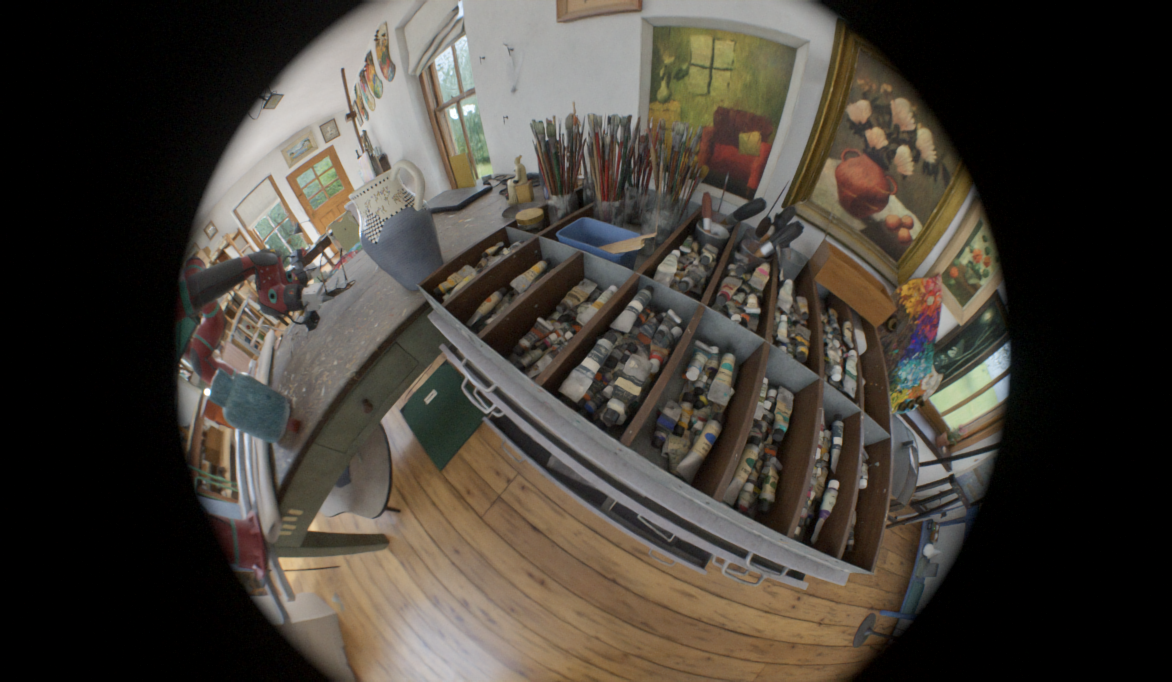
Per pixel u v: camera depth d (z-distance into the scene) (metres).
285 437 0.256
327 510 0.472
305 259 1.280
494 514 0.830
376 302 0.499
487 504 0.853
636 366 0.323
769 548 0.221
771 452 0.292
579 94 0.572
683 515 0.275
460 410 1.081
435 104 0.980
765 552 0.219
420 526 0.753
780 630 0.359
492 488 0.896
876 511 0.147
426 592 0.558
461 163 0.871
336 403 0.345
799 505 0.184
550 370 0.304
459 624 0.489
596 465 0.422
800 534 0.218
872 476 0.200
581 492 0.770
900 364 0.348
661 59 0.328
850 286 0.354
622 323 0.356
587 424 0.268
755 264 0.477
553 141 0.361
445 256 0.586
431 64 0.634
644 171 0.533
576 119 0.392
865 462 0.222
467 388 1.151
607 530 0.803
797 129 0.301
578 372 0.314
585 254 0.452
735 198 0.594
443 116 1.073
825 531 0.178
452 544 0.729
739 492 0.250
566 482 0.791
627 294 0.399
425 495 0.844
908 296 0.265
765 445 0.304
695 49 0.253
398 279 0.447
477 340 0.342
